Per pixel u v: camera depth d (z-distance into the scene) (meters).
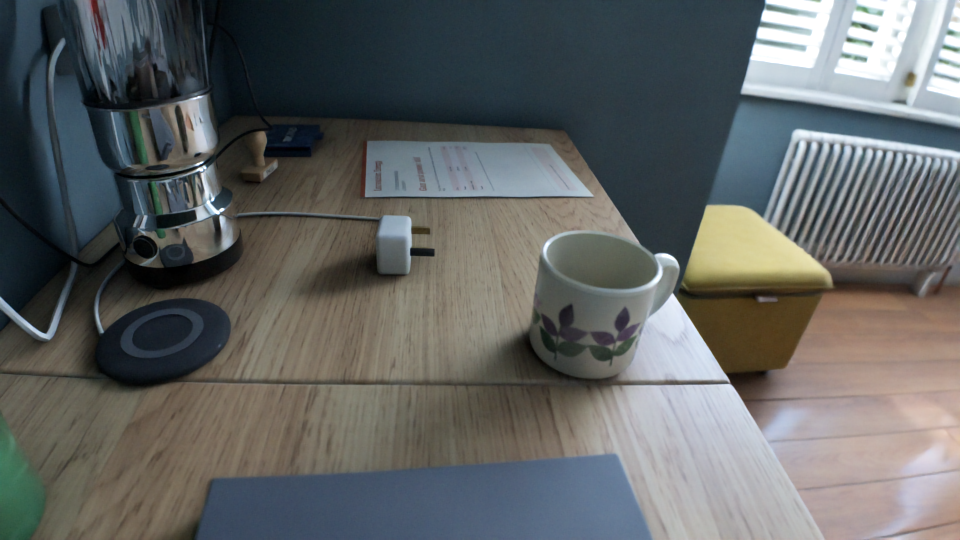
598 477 0.280
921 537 1.074
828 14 1.503
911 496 1.174
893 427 1.377
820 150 1.754
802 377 1.539
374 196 0.615
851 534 1.084
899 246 1.862
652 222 1.044
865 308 1.908
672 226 1.053
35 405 0.310
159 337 0.366
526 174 0.717
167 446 0.298
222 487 0.254
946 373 1.599
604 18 0.824
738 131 1.696
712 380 0.390
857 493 1.181
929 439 1.340
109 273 0.437
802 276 1.300
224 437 0.309
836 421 1.388
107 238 0.493
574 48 0.847
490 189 0.660
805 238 1.958
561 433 0.335
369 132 0.822
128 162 0.368
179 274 0.424
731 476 0.315
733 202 1.846
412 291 0.457
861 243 1.842
